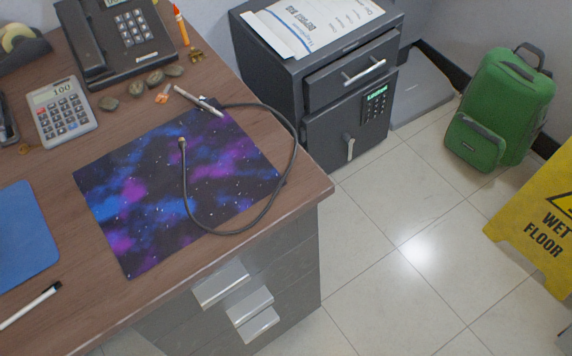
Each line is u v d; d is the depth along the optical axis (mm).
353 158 1656
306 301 1236
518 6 1405
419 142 1707
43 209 781
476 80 1456
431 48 1825
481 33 1581
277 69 1252
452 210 1550
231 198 765
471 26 1602
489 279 1416
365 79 1350
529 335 1322
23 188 803
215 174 792
